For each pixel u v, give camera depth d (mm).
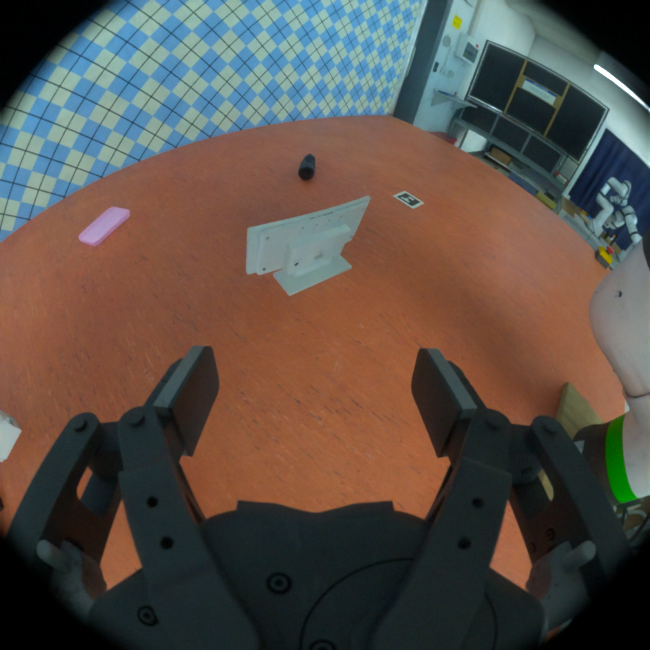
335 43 660
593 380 391
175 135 587
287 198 515
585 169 1569
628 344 171
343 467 262
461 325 400
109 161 489
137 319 313
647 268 132
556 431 56
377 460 271
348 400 306
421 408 99
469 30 1503
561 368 391
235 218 455
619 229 1565
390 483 258
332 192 555
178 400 72
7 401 197
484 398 333
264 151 642
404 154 803
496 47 1682
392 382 327
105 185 482
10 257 320
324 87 806
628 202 1360
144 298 333
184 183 507
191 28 361
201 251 398
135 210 437
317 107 866
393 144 850
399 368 340
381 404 309
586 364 412
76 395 239
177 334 314
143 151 548
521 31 1896
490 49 1750
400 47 831
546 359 396
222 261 392
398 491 254
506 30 1748
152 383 273
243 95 636
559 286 546
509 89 1968
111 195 460
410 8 642
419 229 531
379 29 690
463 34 1500
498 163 4556
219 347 315
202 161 575
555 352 410
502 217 682
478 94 2267
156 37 324
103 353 277
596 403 360
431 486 260
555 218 865
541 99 1766
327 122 890
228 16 388
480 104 2333
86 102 328
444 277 458
